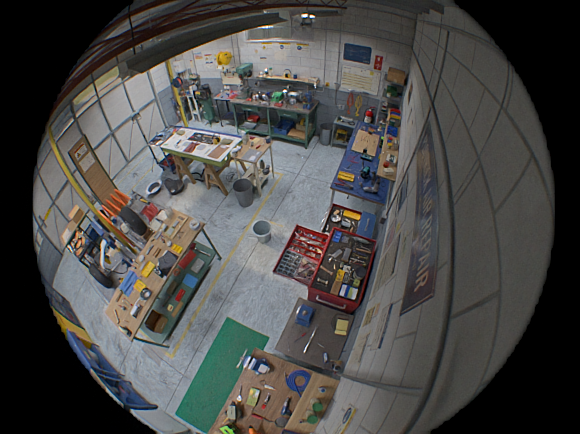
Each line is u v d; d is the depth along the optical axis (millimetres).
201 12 3292
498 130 389
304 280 2061
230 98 4588
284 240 3339
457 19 545
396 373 556
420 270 783
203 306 2699
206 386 2007
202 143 3522
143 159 4740
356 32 2905
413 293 762
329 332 1772
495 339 215
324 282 1908
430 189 964
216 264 3095
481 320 295
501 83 329
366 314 1449
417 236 975
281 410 1275
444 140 884
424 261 775
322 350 1672
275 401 1345
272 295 2824
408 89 2725
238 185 3648
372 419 474
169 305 2465
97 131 3414
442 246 655
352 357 1237
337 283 1887
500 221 344
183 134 3759
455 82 760
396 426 320
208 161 3344
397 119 2945
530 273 187
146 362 2084
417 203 1146
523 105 230
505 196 342
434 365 322
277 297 2806
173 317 2372
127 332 1568
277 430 1155
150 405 1522
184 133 3778
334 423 761
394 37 2691
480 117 506
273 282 2938
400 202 1648
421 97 1641
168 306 2455
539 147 190
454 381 260
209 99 4888
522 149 271
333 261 2031
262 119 5046
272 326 2564
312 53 3539
